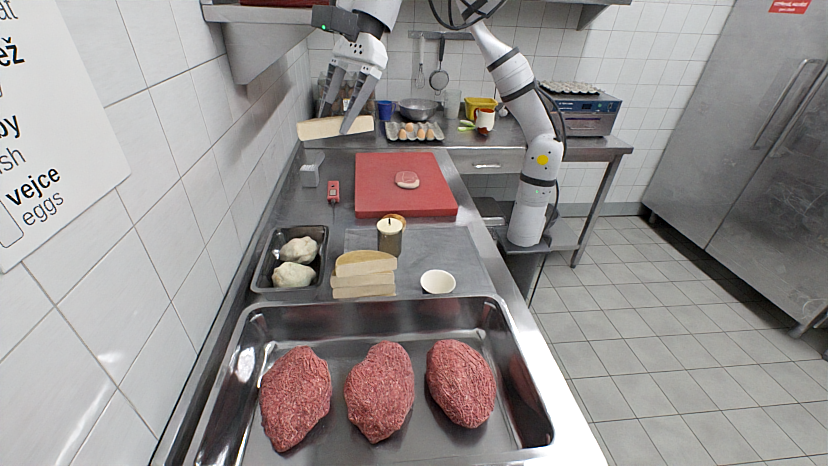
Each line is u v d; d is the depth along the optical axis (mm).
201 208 687
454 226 1129
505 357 669
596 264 2388
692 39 2188
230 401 563
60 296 372
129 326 475
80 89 399
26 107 335
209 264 715
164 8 578
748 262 2030
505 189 2668
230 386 569
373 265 754
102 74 439
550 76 2224
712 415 1535
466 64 2129
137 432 486
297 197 1247
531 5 1988
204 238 696
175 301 588
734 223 2103
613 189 2777
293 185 1321
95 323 417
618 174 2701
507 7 1980
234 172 860
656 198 2670
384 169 1403
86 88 407
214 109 757
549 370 706
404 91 2180
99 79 434
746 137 2023
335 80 650
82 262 401
